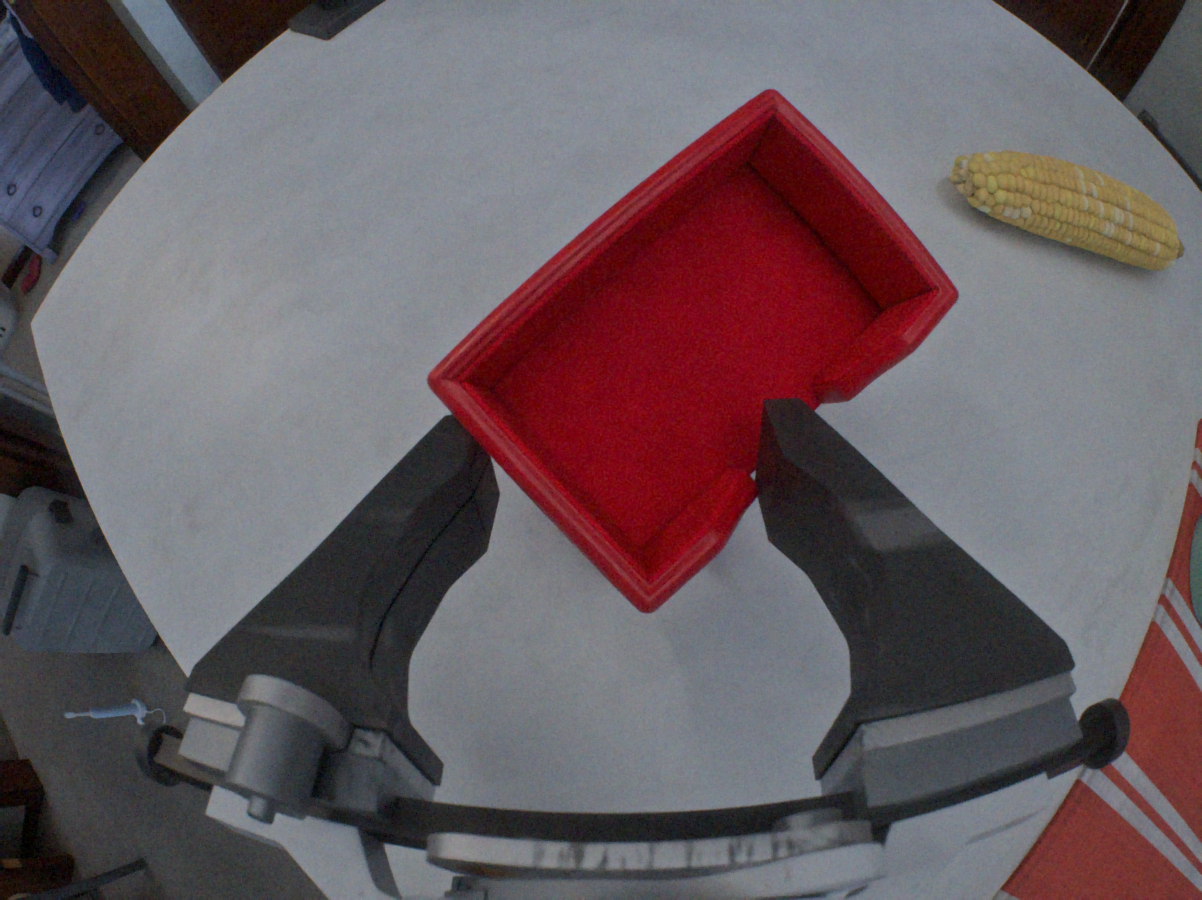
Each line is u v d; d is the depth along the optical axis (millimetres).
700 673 177
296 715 61
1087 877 126
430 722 178
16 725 926
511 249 220
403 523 103
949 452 189
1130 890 112
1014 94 239
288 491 201
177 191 255
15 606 529
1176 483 174
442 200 230
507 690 180
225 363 218
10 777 743
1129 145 230
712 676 177
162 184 259
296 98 263
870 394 196
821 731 169
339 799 63
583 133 234
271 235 234
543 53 253
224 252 235
